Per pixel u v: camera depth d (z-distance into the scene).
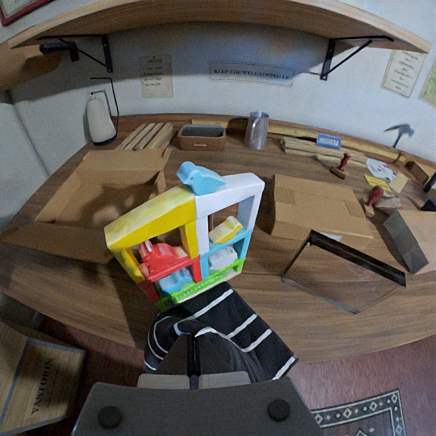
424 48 0.173
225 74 0.549
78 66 0.512
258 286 0.282
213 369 0.064
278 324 0.239
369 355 0.790
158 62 0.525
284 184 0.394
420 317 0.214
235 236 0.206
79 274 0.275
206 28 0.438
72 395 0.580
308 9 0.208
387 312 0.233
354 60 0.434
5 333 0.424
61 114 0.663
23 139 0.713
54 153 0.832
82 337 0.851
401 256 0.312
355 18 0.183
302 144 0.577
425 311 0.219
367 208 0.387
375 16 0.169
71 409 0.536
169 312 0.224
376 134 0.611
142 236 0.127
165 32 0.449
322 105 0.581
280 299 0.266
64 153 0.832
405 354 0.736
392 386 0.620
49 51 0.362
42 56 0.367
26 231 0.244
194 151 0.570
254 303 0.262
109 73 0.548
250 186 0.158
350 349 0.202
